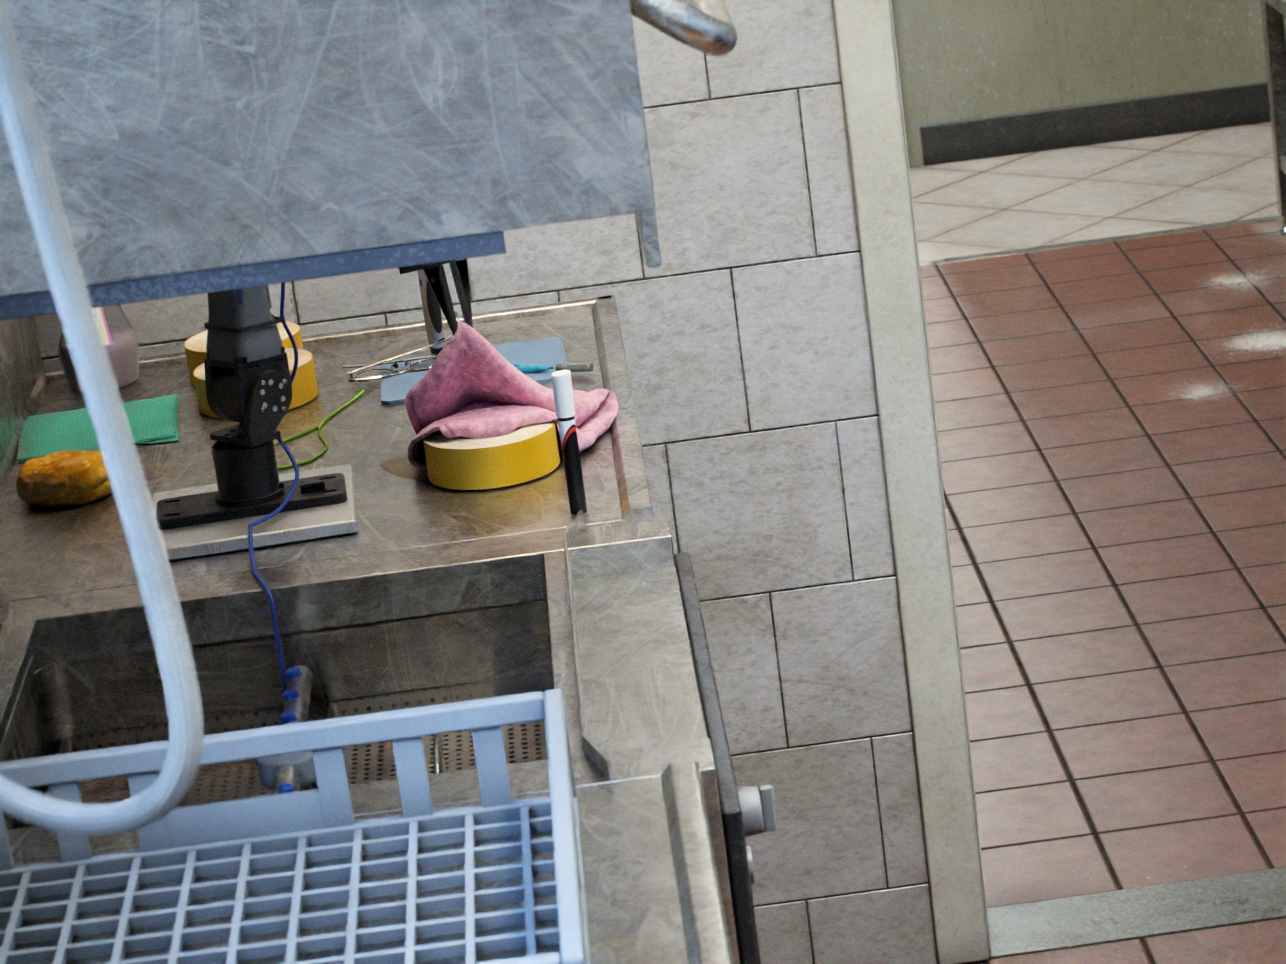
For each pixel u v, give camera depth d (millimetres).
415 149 2679
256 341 3556
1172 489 6309
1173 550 5995
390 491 3658
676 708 3044
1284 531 6017
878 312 4312
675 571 3397
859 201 4273
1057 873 4791
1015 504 6337
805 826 4503
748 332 4324
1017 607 5820
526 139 2681
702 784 2825
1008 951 4572
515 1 2652
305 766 3141
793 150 4266
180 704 1842
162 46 2649
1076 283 7762
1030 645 5643
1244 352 7086
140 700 3424
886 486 4386
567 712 2980
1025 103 9048
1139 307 7509
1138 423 6714
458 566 3403
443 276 3681
